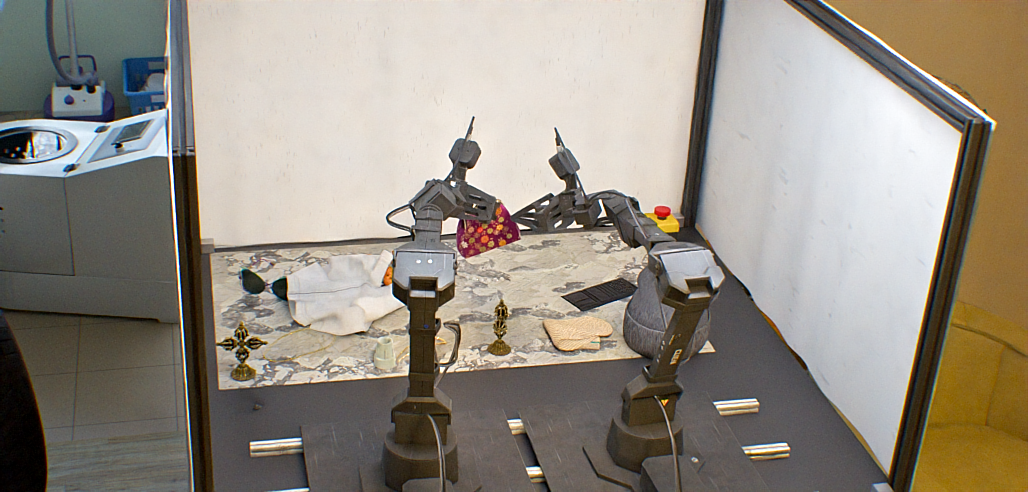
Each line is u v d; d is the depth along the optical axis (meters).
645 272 2.820
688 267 2.176
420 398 2.249
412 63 3.059
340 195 3.160
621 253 3.222
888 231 2.435
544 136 3.216
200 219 3.108
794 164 2.805
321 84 3.029
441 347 2.799
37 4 5.988
